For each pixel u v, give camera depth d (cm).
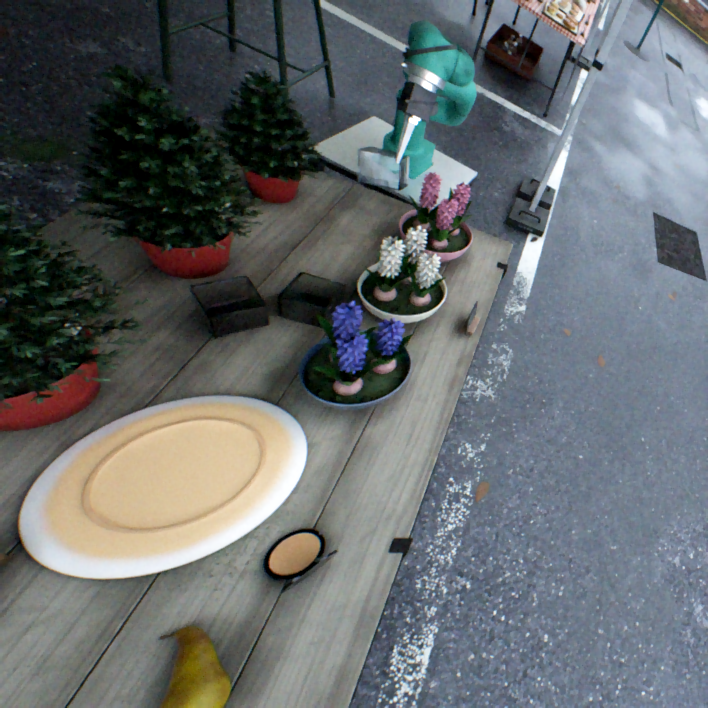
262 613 59.4
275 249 89.7
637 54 607.3
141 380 66.2
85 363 53.2
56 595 51.0
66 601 51.1
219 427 66.7
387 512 74.3
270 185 91.0
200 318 75.2
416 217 108.9
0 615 48.2
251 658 56.6
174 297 74.8
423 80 85.3
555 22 281.5
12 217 44.2
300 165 93.6
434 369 94.4
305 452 72.1
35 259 48.5
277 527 65.3
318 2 179.2
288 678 57.4
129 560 54.7
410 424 84.9
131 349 67.6
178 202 66.0
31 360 51.0
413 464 81.0
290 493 68.5
